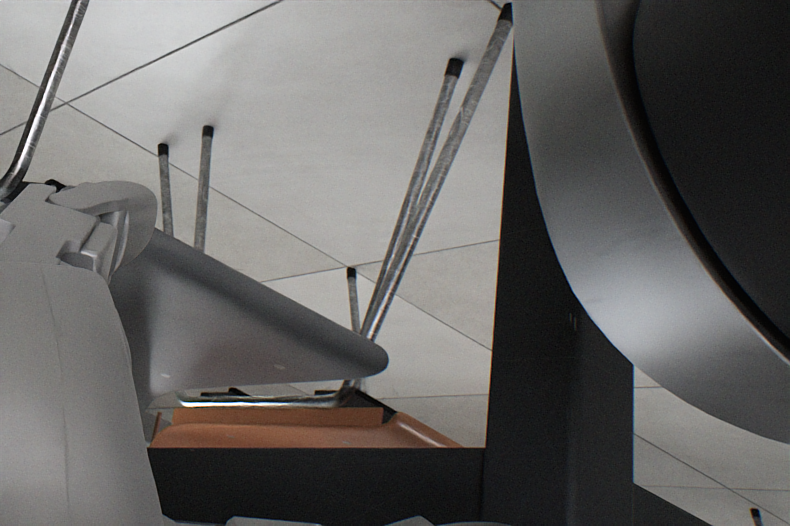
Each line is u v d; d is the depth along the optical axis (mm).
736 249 141
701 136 146
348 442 1226
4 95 1658
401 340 2133
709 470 2323
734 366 152
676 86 152
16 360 181
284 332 953
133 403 183
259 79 1412
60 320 194
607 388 299
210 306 941
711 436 2133
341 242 1797
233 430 1343
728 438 2117
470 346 2059
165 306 977
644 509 302
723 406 164
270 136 1541
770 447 2098
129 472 170
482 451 313
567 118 177
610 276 168
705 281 148
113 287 971
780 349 142
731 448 2163
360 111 1414
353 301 1829
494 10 1157
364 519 337
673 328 158
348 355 972
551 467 287
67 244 239
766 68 137
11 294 200
